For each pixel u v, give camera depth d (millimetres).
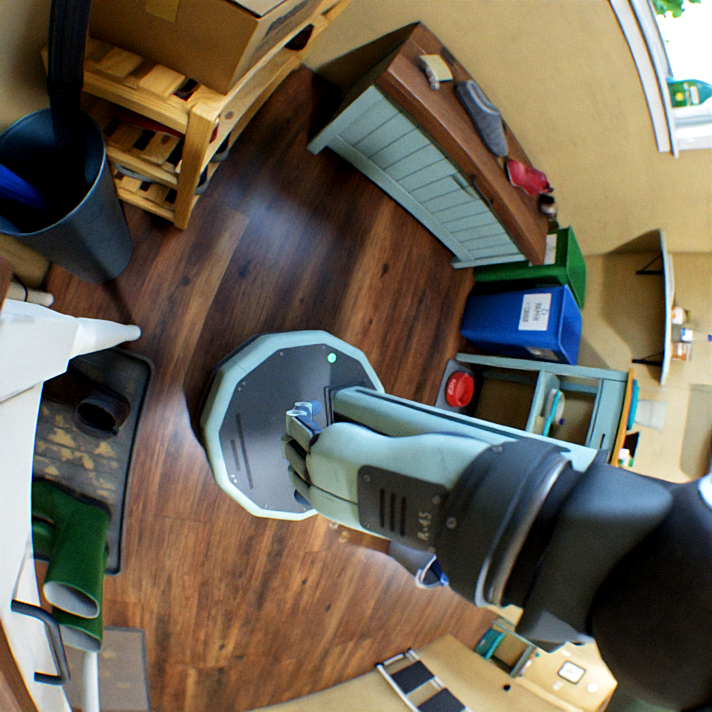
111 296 598
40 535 442
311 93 822
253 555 910
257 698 942
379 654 1492
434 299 1306
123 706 511
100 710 436
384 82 512
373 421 599
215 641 818
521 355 1381
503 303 1260
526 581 61
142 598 661
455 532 80
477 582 68
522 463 78
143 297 651
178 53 211
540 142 818
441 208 989
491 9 404
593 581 51
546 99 631
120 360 629
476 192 837
